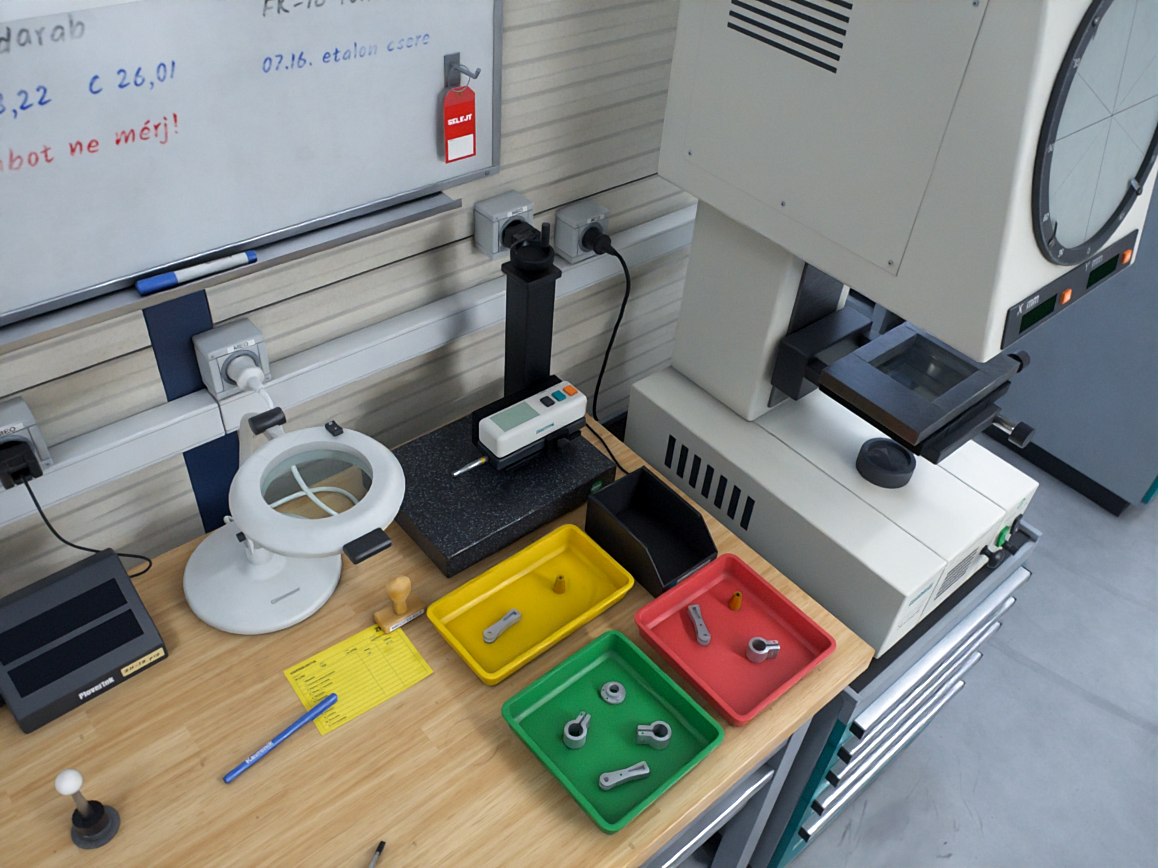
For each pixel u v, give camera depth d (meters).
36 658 1.038
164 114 1.004
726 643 1.214
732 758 1.095
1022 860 1.937
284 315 1.268
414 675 1.142
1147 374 2.501
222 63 1.015
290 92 1.086
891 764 2.081
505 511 1.291
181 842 0.968
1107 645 2.382
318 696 1.109
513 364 1.366
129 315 1.118
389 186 1.253
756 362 1.494
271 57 1.048
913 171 1.035
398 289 1.380
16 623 1.034
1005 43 0.905
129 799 0.997
